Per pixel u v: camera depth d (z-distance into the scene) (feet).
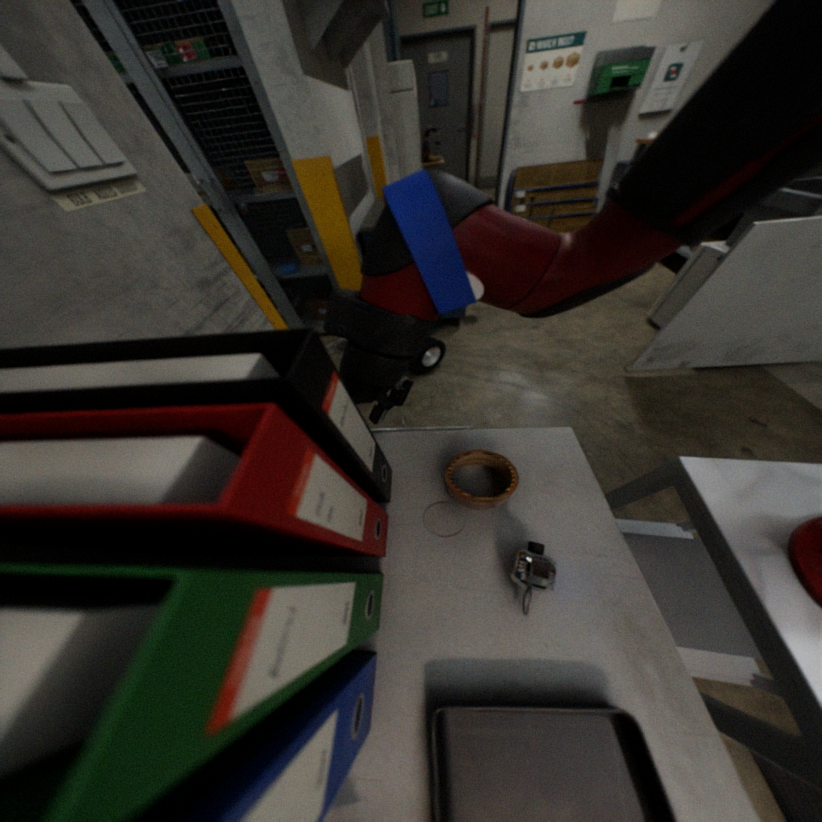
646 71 7.207
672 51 7.244
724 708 1.158
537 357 5.571
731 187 0.515
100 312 1.079
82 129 1.013
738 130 0.455
